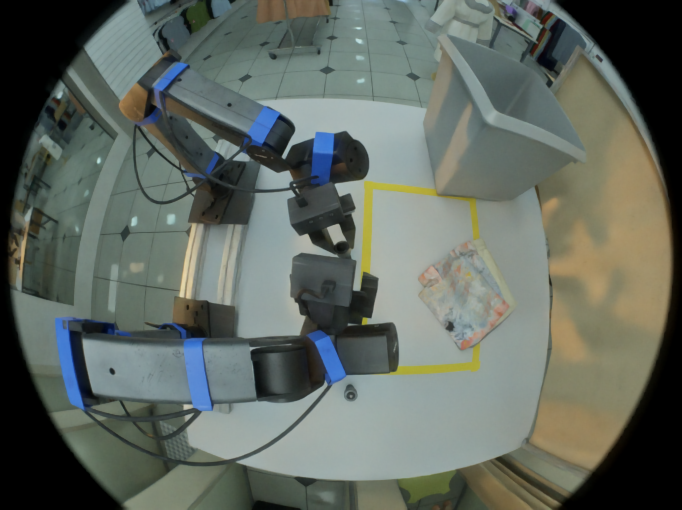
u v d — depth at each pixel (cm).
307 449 48.6
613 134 21.2
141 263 136.1
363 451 48.4
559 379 43.6
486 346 54.4
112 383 11.2
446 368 53.4
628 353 17.2
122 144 151.6
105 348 11.8
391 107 71.8
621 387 14.6
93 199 127.3
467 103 35.3
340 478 46.1
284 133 30.5
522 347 53.8
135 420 10.7
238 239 56.9
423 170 65.8
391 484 68.9
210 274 59.0
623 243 25.5
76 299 107.0
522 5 173.1
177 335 35.9
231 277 54.8
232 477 85.1
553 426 37.1
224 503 63.5
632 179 18.4
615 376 19.3
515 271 59.0
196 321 51.1
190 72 21.2
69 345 8.5
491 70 40.5
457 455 46.8
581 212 43.5
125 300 129.6
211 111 24.4
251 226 61.9
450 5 84.8
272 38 197.6
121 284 132.2
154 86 18.2
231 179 59.1
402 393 52.3
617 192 26.3
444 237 61.2
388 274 59.0
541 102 37.0
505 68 38.0
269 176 65.3
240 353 18.5
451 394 51.8
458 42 35.2
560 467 19.9
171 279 133.7
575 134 28.9
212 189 52.4
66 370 7.3
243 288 58.2
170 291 131.9
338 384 53.0
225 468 69.5
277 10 127.1
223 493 68.3
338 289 25.0
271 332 55.8
